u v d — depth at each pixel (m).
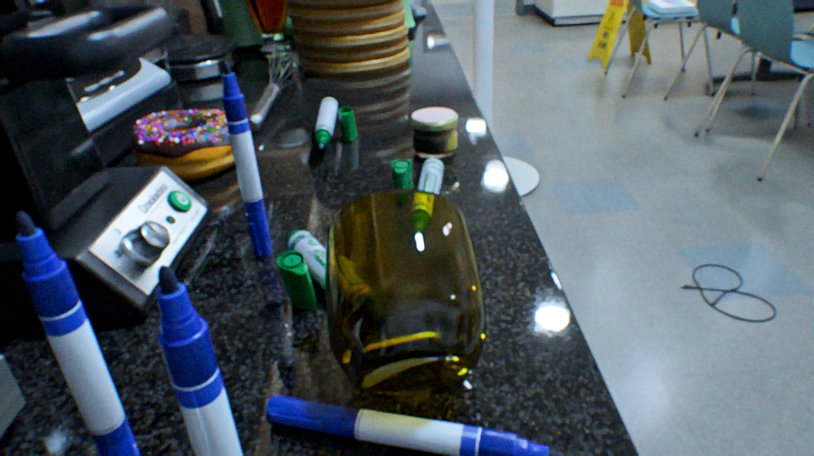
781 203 2.345
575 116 3.369
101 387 0.225
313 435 0.285
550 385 0.305
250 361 0.334
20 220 0.192
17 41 0.303
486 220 0.463
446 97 0.752
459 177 0.537
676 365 1.590
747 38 2.621
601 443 0.272
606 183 2.588
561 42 5.015
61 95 0.393
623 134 3.086
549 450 0.259
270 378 0.321
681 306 1.810
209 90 0.842
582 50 4.728
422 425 0.269
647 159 2.789
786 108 3.298
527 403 0.295
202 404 0.175
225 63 0.369
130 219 0.399
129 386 0.321
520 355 0.326
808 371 1.545
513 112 3.489
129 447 0.243
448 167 0.558
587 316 1.792
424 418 0.290
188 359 0.167
